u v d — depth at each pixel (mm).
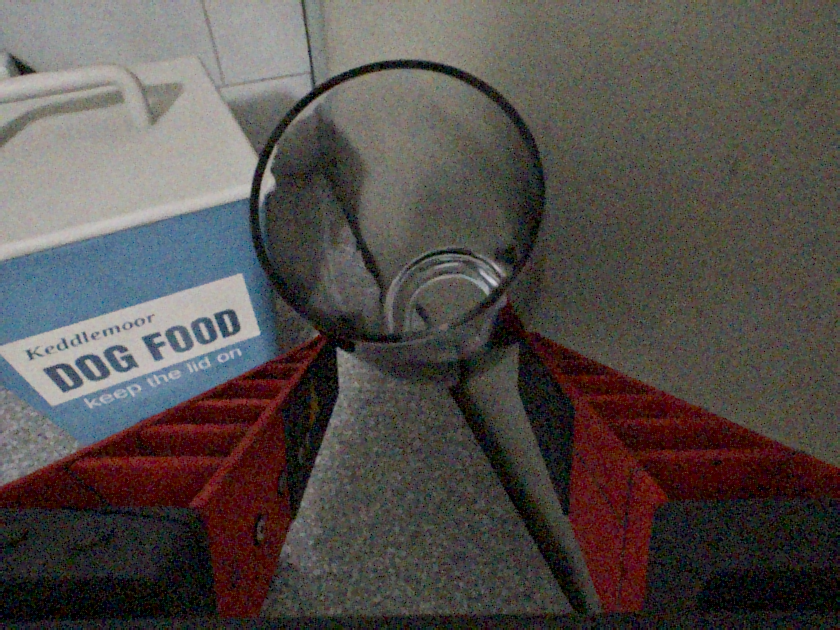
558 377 116
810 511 65
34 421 352
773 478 80
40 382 255
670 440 92
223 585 73
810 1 111
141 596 56
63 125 263
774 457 79
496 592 286
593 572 92
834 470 74
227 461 79
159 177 234
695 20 136
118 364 270
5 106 275
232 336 295
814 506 66
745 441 87
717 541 60
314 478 329
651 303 181
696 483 80
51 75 234
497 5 214
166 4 406
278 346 333
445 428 354
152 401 303
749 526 61
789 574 56
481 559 298
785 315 136
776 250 133
